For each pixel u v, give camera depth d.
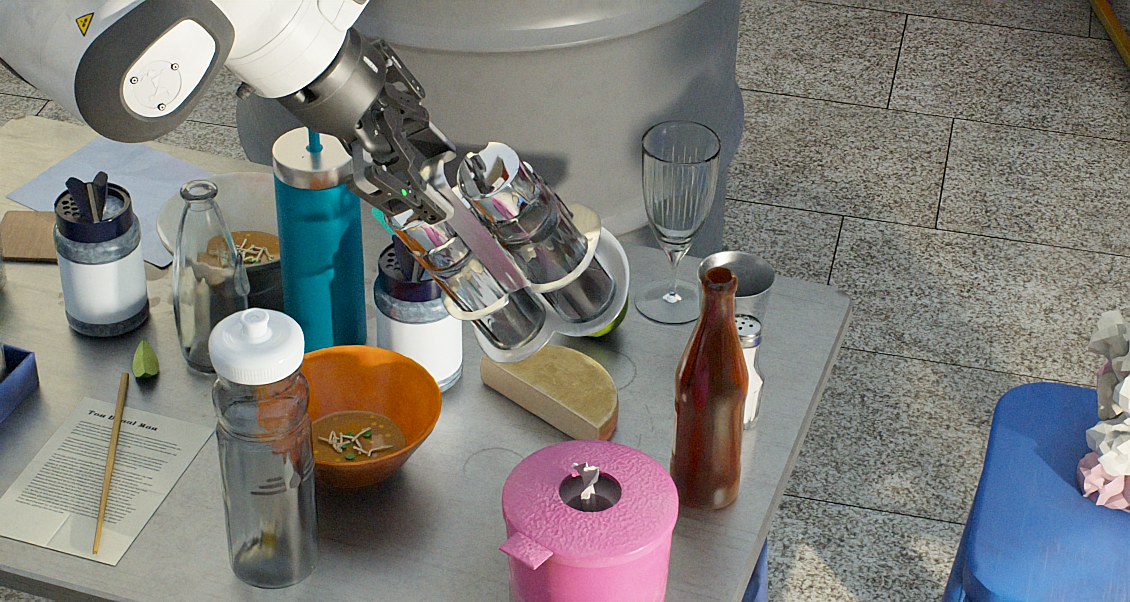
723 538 1.760
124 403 1.876
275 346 1.572
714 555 1.743
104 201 1.873
